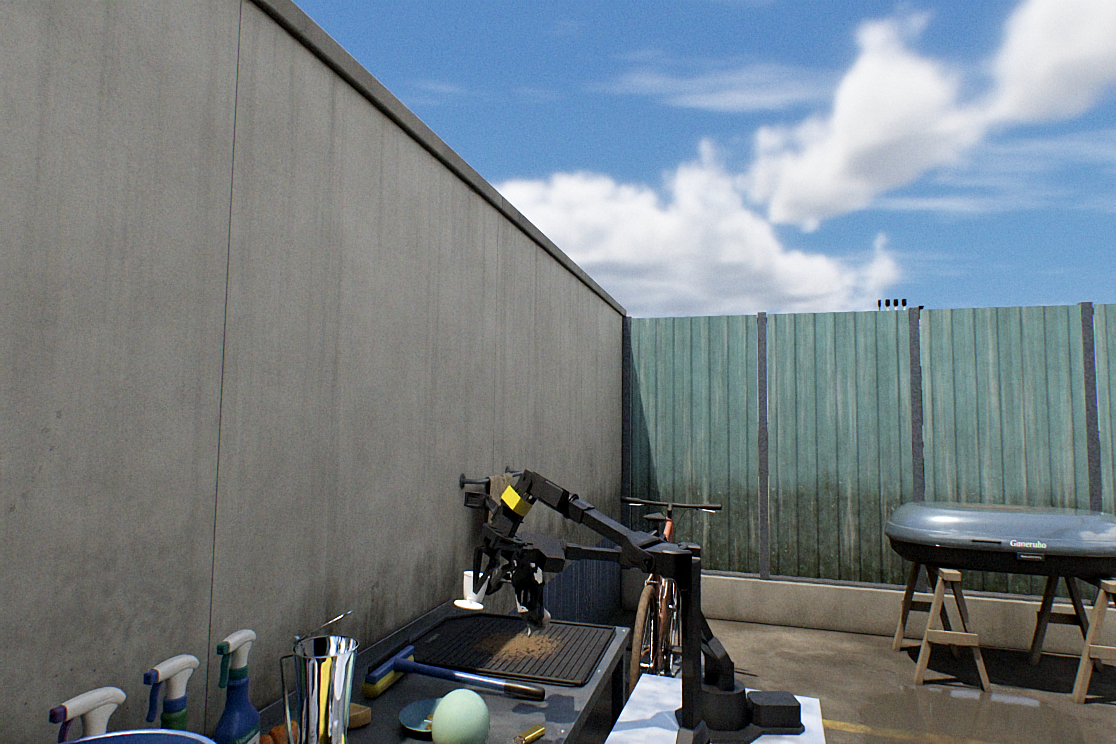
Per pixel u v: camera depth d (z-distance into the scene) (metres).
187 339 1.265
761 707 1.527
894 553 4.894
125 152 1.142
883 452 4.970
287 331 1.540
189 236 1.272
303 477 1.591
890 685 3.935
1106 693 3.868
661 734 1.502
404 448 2.057
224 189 1.358
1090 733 3.352
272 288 1.492
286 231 1.539
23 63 0.982
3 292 0.953
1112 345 4.599
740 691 1.526
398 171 2.036
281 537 1.514
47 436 1.011
